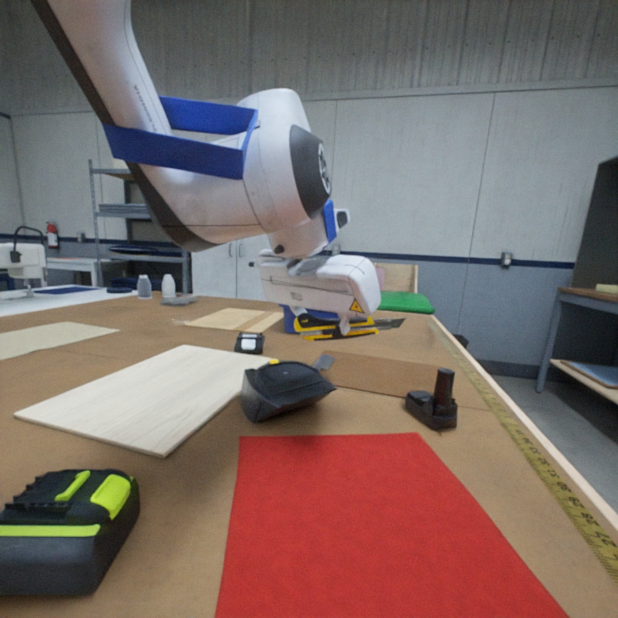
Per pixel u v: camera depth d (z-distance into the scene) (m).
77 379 0.628
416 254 2.894
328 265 0.418
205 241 0.314
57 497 0.253
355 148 2.831
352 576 0.271
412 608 0.248
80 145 3.425
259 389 0.485
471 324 2.909
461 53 2.523
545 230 2.635
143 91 0.238
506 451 0.463
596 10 2.287
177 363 0.719
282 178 0.266
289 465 0.407
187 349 0.819
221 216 0.288
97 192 3.493
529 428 0.534
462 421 0.542
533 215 2.633
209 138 3.101
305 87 2.832
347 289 0.410
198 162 0.257
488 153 2.617
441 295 2.916
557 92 2.439
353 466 0.411
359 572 0.275
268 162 0.264
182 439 0.442
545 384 2.783
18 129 3.555
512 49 2.452
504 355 2.899
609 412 2.309
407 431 0.502
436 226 2.811
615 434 2.008
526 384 2.760
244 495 0.353
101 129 3.334
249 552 0.287
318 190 0.286
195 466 0.397
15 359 0.713
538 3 2.368
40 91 3.394
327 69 2.765
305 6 2.707
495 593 0.263
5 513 0.248
